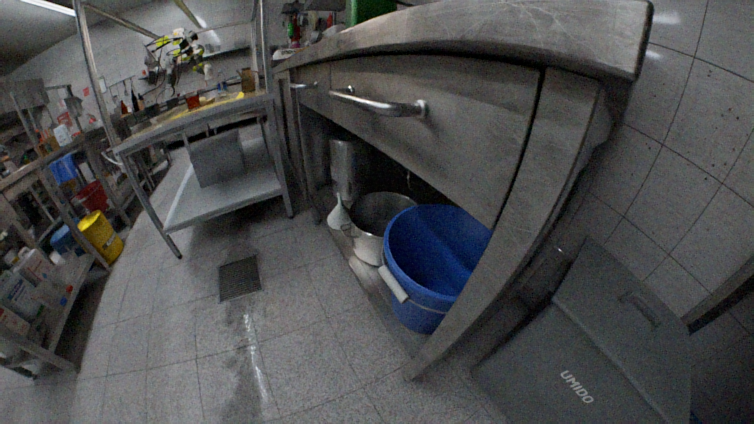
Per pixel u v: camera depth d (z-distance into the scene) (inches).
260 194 41.21
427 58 7.01
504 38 3.25
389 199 32.62
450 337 11.00
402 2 12.72
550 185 4.54
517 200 5.69
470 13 3.58
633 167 12.15
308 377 22.68
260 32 106.40
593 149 14.78
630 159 12.28
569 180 4.06
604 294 9.76
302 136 34.62
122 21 12.48
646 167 10.65
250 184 44.21
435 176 9.15
